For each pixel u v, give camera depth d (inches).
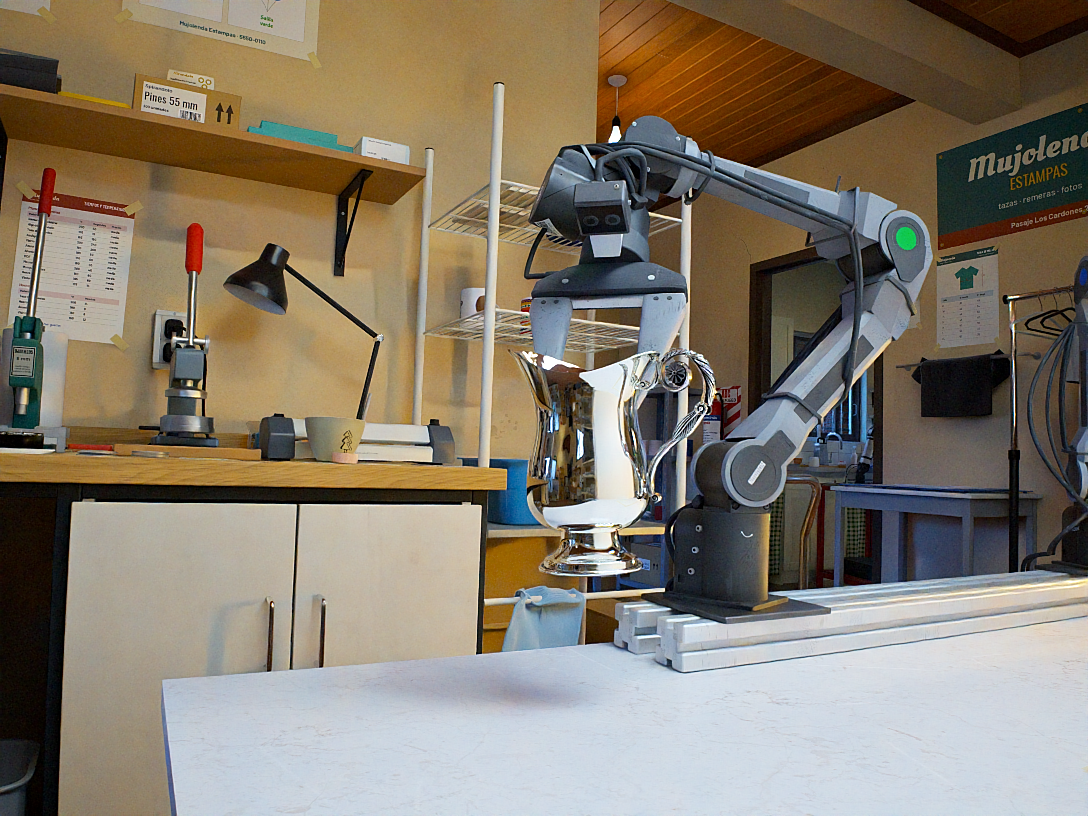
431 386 76.42
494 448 79.38
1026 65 126.36
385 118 75.20
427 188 74.40
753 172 29.73
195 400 57.16
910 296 30.42
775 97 151.08
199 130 58.20
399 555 48.67
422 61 77.28
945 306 137.70
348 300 72.82
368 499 48.68
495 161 60.52
